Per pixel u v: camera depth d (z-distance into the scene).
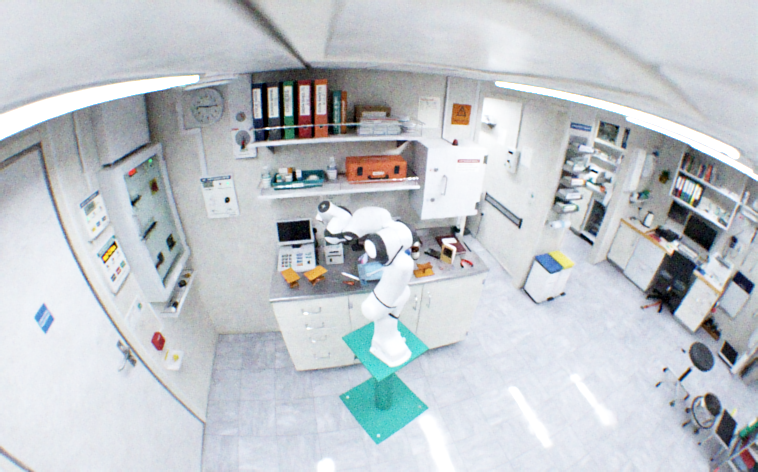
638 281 2.910
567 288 2.986
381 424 1.576
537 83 0.860
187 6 0.099
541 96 1.927
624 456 1.094
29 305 0.252
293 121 1.279
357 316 1.688
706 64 0.079
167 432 0.831
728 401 1.000
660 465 0.875
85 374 0.442
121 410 0.568
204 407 1.369
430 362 2.109
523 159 2.832
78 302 0.531
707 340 1.837
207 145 1.393
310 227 1.768
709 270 1.936
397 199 1.980
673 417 1.210
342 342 1.772
